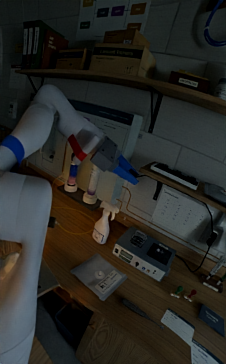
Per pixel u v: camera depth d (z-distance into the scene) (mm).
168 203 870
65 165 1038
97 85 903
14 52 1213
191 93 493
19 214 183
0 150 230
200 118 681
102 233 826
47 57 847
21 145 269
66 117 404
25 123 288
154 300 621
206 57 584
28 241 193
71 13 845
